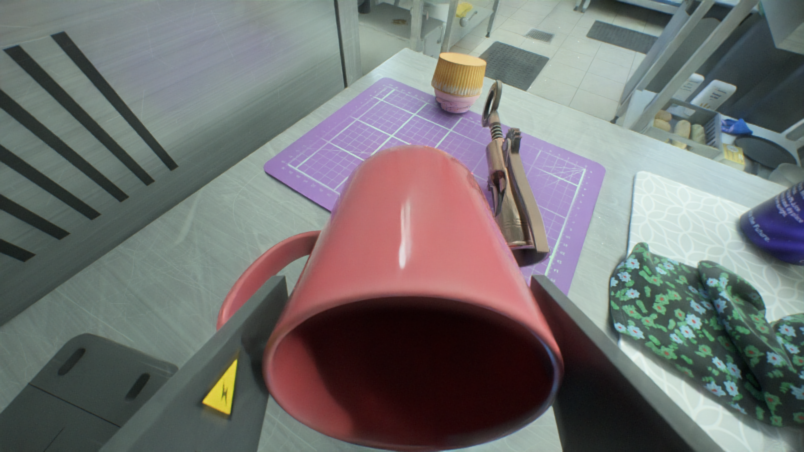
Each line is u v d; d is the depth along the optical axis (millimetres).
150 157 254
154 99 236
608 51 2495
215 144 300
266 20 283
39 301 200
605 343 62
